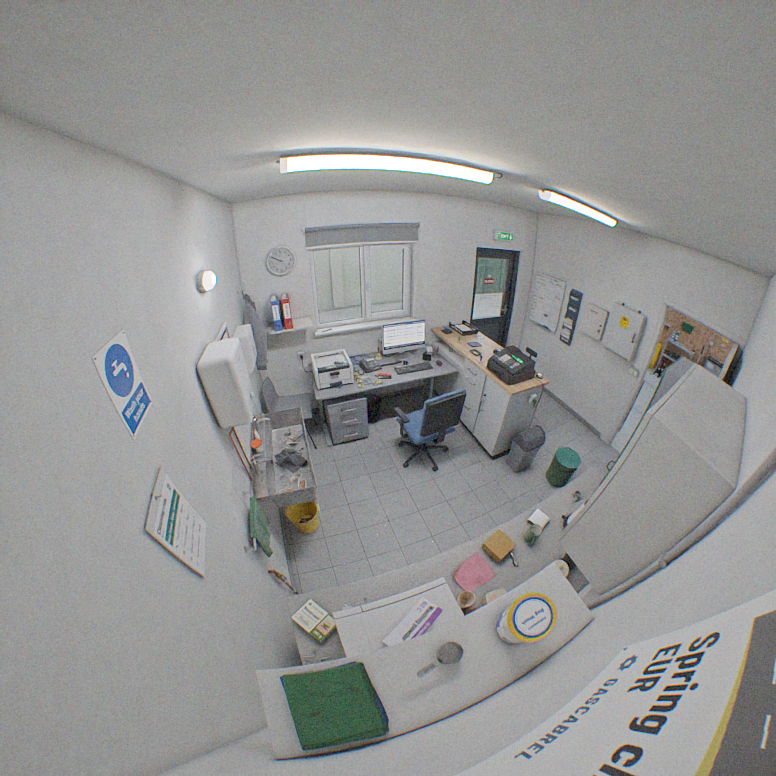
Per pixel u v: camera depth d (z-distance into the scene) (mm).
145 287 661
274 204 2250
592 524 603
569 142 526
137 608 282
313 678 314
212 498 952
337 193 2393
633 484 475
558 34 126
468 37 189
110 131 241
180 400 882
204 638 436
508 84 312
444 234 2985
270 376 3196
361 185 2153
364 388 2829
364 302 3210
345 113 552
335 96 435
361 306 3255
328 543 2107
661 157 330
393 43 227
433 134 740
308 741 189
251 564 1100
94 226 352
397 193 2570
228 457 1329
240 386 1223
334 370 2753
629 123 270
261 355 2618
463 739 148
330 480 2721
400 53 257
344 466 2886
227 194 1583
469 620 450
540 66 217
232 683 400
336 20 162
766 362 319
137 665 185
